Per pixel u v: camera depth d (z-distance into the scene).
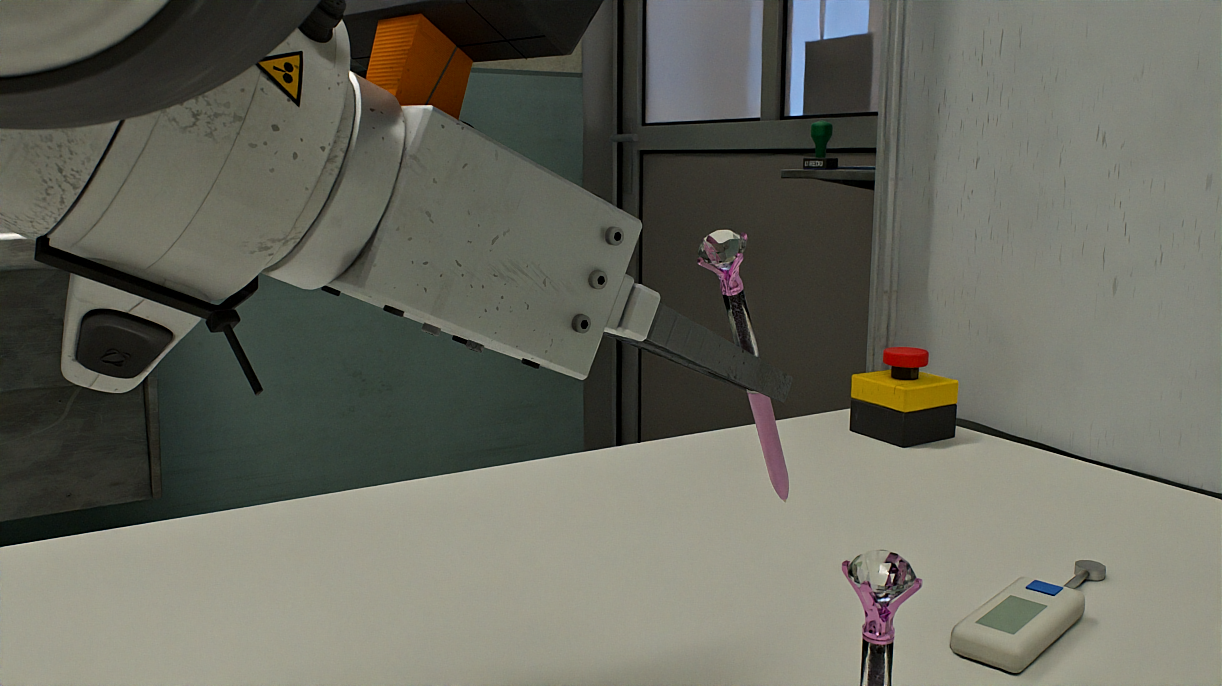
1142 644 0.543
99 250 0.252
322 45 0.259
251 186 0.247
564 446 2.829
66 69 0.130
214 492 2.369
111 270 0.256
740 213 2.368
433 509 0.748
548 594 0.603
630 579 0.625
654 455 0.885
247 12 0.141
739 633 0.554
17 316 1.645
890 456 0.884
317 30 0.256
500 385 2.700
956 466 0.855
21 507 1.775
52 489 1.795
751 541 0.687
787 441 0.930
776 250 2.270
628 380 2.839
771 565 0.647
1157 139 0.809
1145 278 0.825
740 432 0.960
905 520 0.728
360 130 0.275
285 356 2.403
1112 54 0.831
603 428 2.898
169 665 0.518
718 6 2.380
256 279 0.291
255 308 2.352
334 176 0.270
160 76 0.141
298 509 0.748
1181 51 0.789
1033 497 0.778
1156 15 0.802
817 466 0.855
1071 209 0.874
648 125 2.667
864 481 0.815
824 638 0.549
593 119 2.731
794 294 2.231
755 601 0.594
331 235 0.277
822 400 2.184
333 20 0.255
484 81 2.548
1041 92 0.888
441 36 0.301
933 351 1.028
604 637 0.549
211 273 0.262
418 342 2.566
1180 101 0.792
